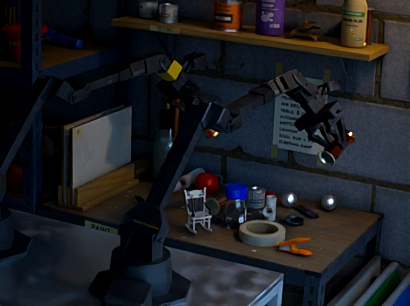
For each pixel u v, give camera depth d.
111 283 1.953
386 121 2.516
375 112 2.525
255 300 2.027
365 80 2.516
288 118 2.649
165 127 2.770
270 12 2.474
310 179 2.665
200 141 2.804
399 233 2.575
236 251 2.311
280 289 2.159
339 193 2.633
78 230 2.357
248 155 2.740
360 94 2.533
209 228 2.415
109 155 2.645
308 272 2.213
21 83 2.482
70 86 2.299
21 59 2.463
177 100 2.750
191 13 2.715
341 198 2.633
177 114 2.760
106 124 2.604
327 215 2.560
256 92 2.246
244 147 2.740
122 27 2.793
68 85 2.233
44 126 2.910
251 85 2.681
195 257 2.230
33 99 2.224
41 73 2.256
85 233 2.341
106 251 2.242
